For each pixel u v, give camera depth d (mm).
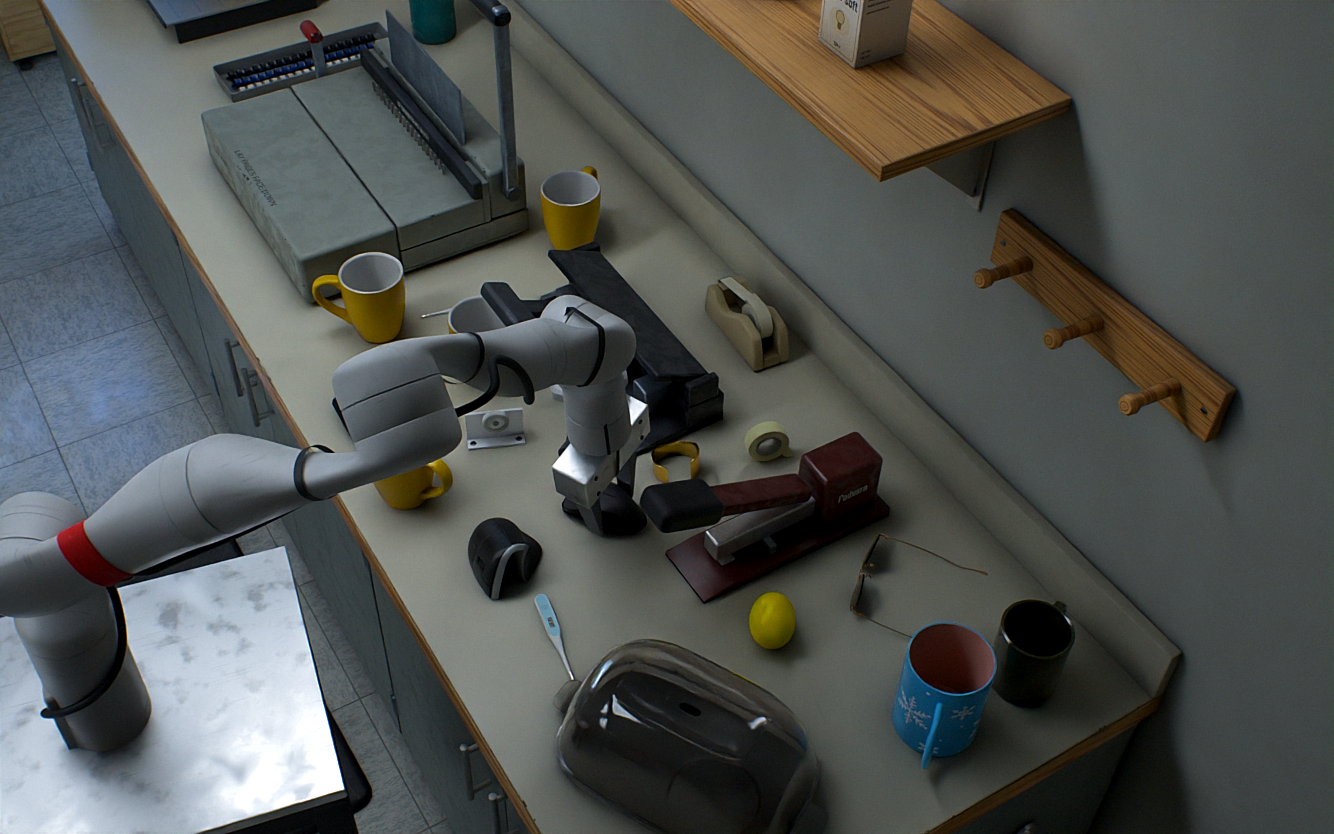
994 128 1410
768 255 2082
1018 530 1774
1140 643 1645
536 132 2420
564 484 1677
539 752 1594
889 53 1484
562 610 1730
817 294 2027
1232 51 1261
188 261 2687
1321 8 1170
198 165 2331
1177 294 1424
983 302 1702
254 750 1580
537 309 1863
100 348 3332
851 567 1788
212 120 2255
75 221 3654
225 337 2628
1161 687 1651
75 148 3872
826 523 1806
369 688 2707
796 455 1918
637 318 1958
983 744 1616
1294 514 1396
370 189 2143
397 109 2290
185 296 2904
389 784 2567
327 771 1565
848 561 1794
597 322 1501
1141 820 1806
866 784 1577
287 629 1694
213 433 3153
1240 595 1502
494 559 1717
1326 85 1192
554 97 2495
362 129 2249
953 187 1672
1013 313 1660
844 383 2011
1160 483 1547
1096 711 1650
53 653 1445
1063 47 1437
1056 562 1729
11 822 1513
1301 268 1282
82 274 3512
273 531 2965
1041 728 1632
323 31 2624
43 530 1369
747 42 1503
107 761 1566
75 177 3782
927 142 1385
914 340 1857
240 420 2863
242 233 2213
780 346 2023
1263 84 1246
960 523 1842
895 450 1929
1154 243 1426
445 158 2172
